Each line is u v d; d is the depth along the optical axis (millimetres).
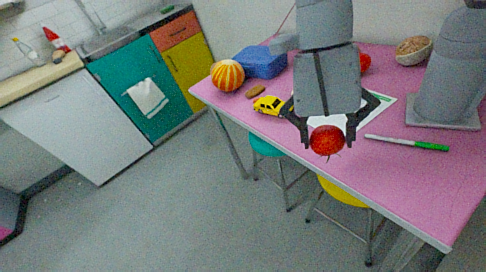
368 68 638
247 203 1302
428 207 362
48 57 1676
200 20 1664
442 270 684
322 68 301
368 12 726
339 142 370
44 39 1623
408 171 414
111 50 1440
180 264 1161
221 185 1457
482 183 365
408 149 445
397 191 394
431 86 429
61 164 2049
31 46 1599
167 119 1883
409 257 492
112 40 1785
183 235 1277
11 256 1570
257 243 1120
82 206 1721
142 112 1724
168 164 1771
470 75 379
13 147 1790
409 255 482
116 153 1746
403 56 601
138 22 1722
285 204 1160
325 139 369
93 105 1503
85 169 1654
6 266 1518
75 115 1465
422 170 407
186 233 1281
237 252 1117
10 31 1512
